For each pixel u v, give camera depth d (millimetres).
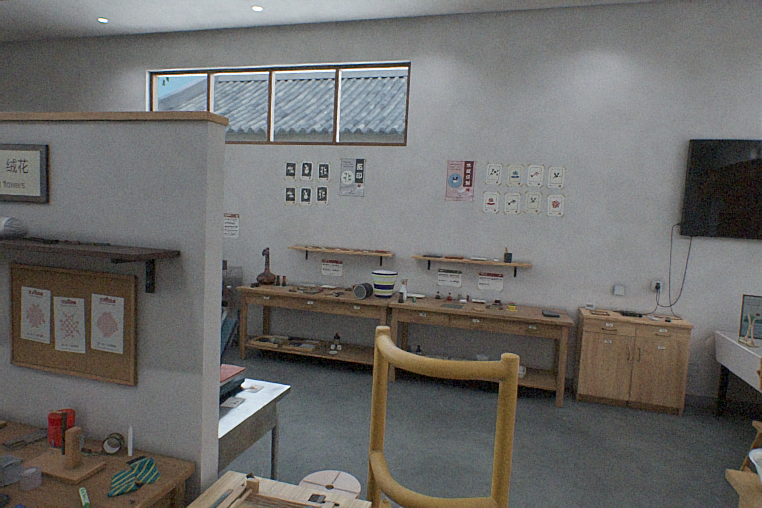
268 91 5610
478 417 4036
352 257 5390
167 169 1674
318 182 5442
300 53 5399
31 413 1931
